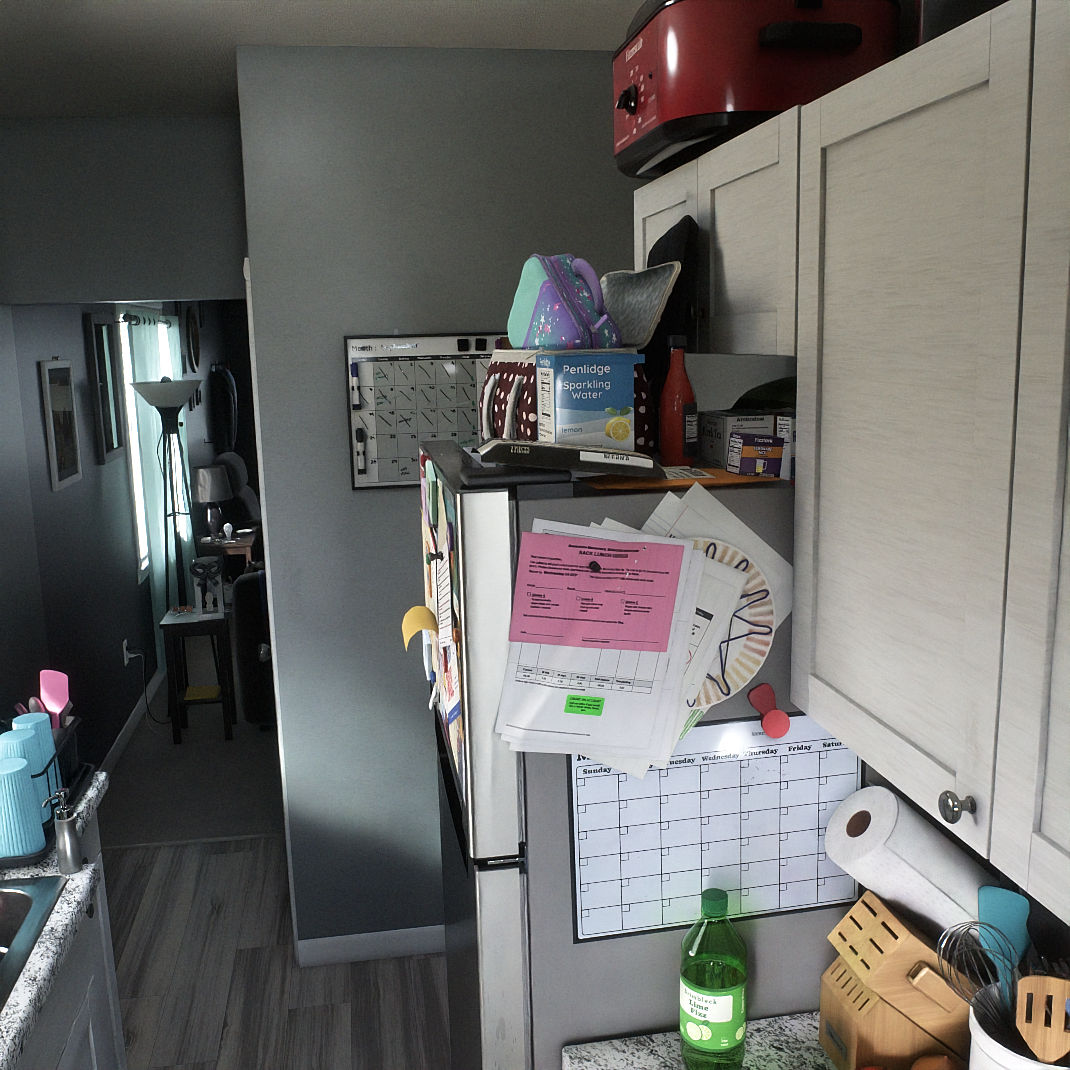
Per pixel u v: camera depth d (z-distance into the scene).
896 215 1.085
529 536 1.319
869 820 1.421
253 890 3.693
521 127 2.911
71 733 2.249
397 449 3.001
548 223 2.969
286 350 2.911
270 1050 2.840
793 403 1.480
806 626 1.346
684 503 1.346
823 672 1.322
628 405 1.440
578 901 1.420
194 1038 2.895
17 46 2.688
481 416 1.809
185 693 5.205
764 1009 1.500
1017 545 0.903
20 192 3.544
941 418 1.024
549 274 1.628
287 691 3.079
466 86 2.868
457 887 1.649
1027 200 0.867
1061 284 0.827
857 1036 1.315
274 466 2.960
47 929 1.758
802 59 1.519
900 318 1.090
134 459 5.852
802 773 1.442
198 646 6.750
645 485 1.338
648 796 1.409
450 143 2.887
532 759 1.373
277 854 3.954
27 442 3.823
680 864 1.435
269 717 5.120
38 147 3.529
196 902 3.618
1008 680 0.926
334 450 2.980
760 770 1.431
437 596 1.666
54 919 1.790
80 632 4.409
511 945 1.415
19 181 3.537
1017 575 0.905
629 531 1.340
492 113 2.892
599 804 1.400
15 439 3.686
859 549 1.209
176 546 5.520
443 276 2.947
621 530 1.338
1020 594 0.902
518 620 1.332
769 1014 1.503
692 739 1.406
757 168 1.415
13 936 1.898
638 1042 1.443
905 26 1.633
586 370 1.419
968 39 0.927
